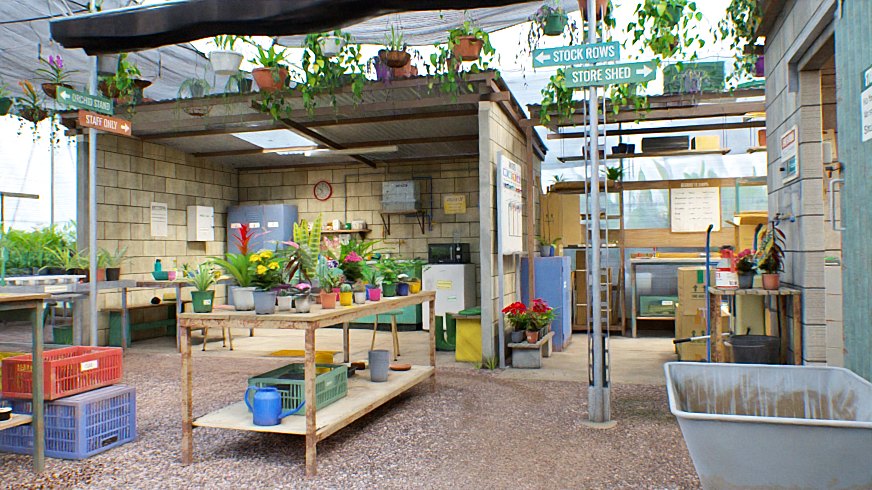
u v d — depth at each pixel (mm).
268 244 9296
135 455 3417
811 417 2384
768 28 4618
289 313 3224
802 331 3719
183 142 8465
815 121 3630
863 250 2489
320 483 2979
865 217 2477
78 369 3587
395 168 9203
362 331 8588
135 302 7884
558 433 3751
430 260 8596
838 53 2755
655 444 3505
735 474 1796
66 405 3360
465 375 5524
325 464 3257
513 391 4878
